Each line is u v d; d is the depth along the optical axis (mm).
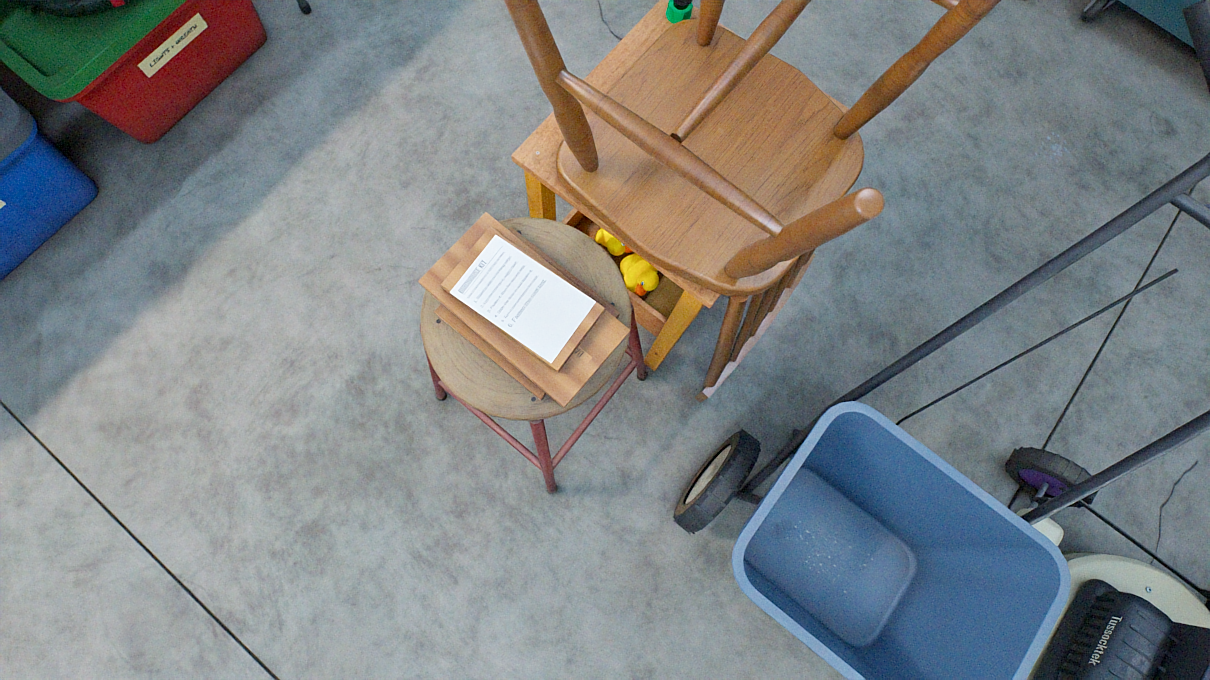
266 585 1346
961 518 946
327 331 1499
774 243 640
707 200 913
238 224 1567
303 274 1536
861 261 1578
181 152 1617
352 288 1529
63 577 1340
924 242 1596
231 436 1428
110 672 1293
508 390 847
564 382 803
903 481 975
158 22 1373
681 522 1249
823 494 1127
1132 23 1797
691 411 1468
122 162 1606
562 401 797
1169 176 1665
